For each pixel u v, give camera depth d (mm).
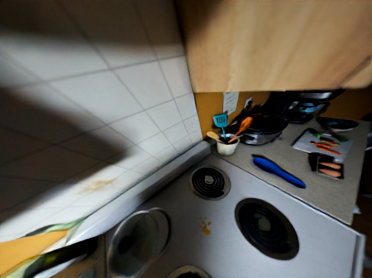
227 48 167
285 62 134
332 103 1063
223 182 443
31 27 110
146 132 289
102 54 152
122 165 307
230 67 185
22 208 209
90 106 179
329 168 387
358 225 717
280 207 339
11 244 247
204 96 362
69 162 212
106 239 373
